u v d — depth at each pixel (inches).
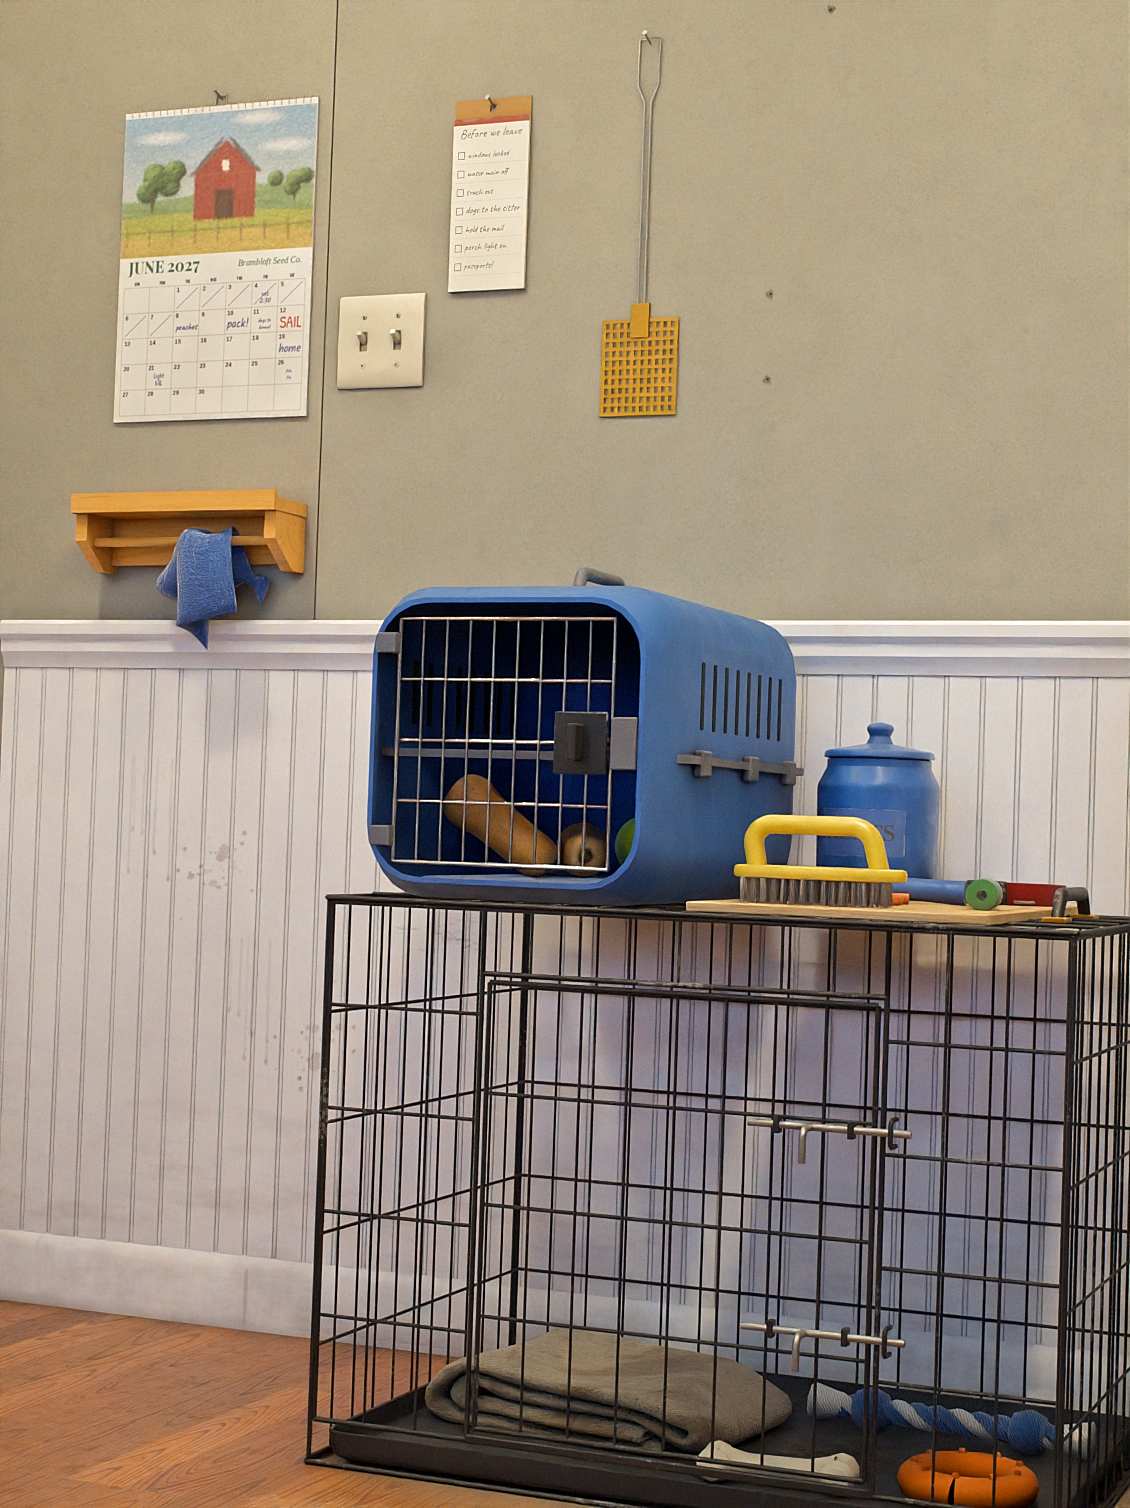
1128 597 106.76
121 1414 103.30
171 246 125.63
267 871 121.93
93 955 125.53
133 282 126.40
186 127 125.60
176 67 126.17
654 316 115.65
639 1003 114.24
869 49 112.22
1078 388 107.96
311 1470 95.51
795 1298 109.54
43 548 128.00
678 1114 113.29
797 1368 87.81
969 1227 108.05
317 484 122.05
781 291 113.33
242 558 121.96
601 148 117.03
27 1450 97.01
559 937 115.89
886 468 111.09
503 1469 93.55
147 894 124.48
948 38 110.84
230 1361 113.99
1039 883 107.46
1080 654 106.81
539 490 117.50
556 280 117.63
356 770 120.30
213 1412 104.19
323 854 120.79
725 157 114.64
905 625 109.56
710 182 114.87
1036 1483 92.17
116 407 126.46
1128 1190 97.24
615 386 116.12
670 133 115.73
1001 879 108.10
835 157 112.62
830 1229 110.35
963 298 110.08
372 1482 94.09
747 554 113.42
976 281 109.89
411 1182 118.25
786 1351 89.49
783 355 113.16
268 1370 112.41
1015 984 107.67
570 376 117.14
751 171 114.13
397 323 120.51
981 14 110.31
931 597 110.06
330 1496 91.95
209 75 125.40
